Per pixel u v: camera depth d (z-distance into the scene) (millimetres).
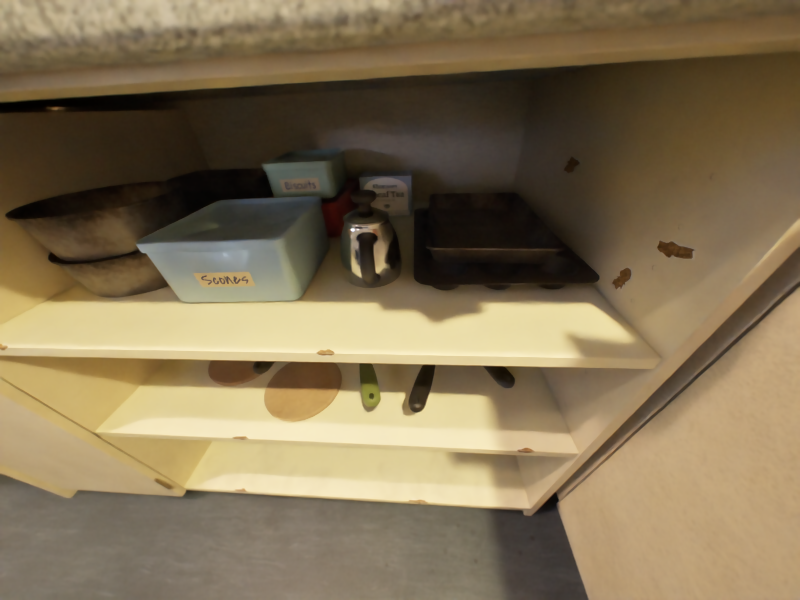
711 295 234
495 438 450
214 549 624
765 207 198
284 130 690
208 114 678
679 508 303
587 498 469
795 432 210
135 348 328
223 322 362
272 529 650
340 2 110
